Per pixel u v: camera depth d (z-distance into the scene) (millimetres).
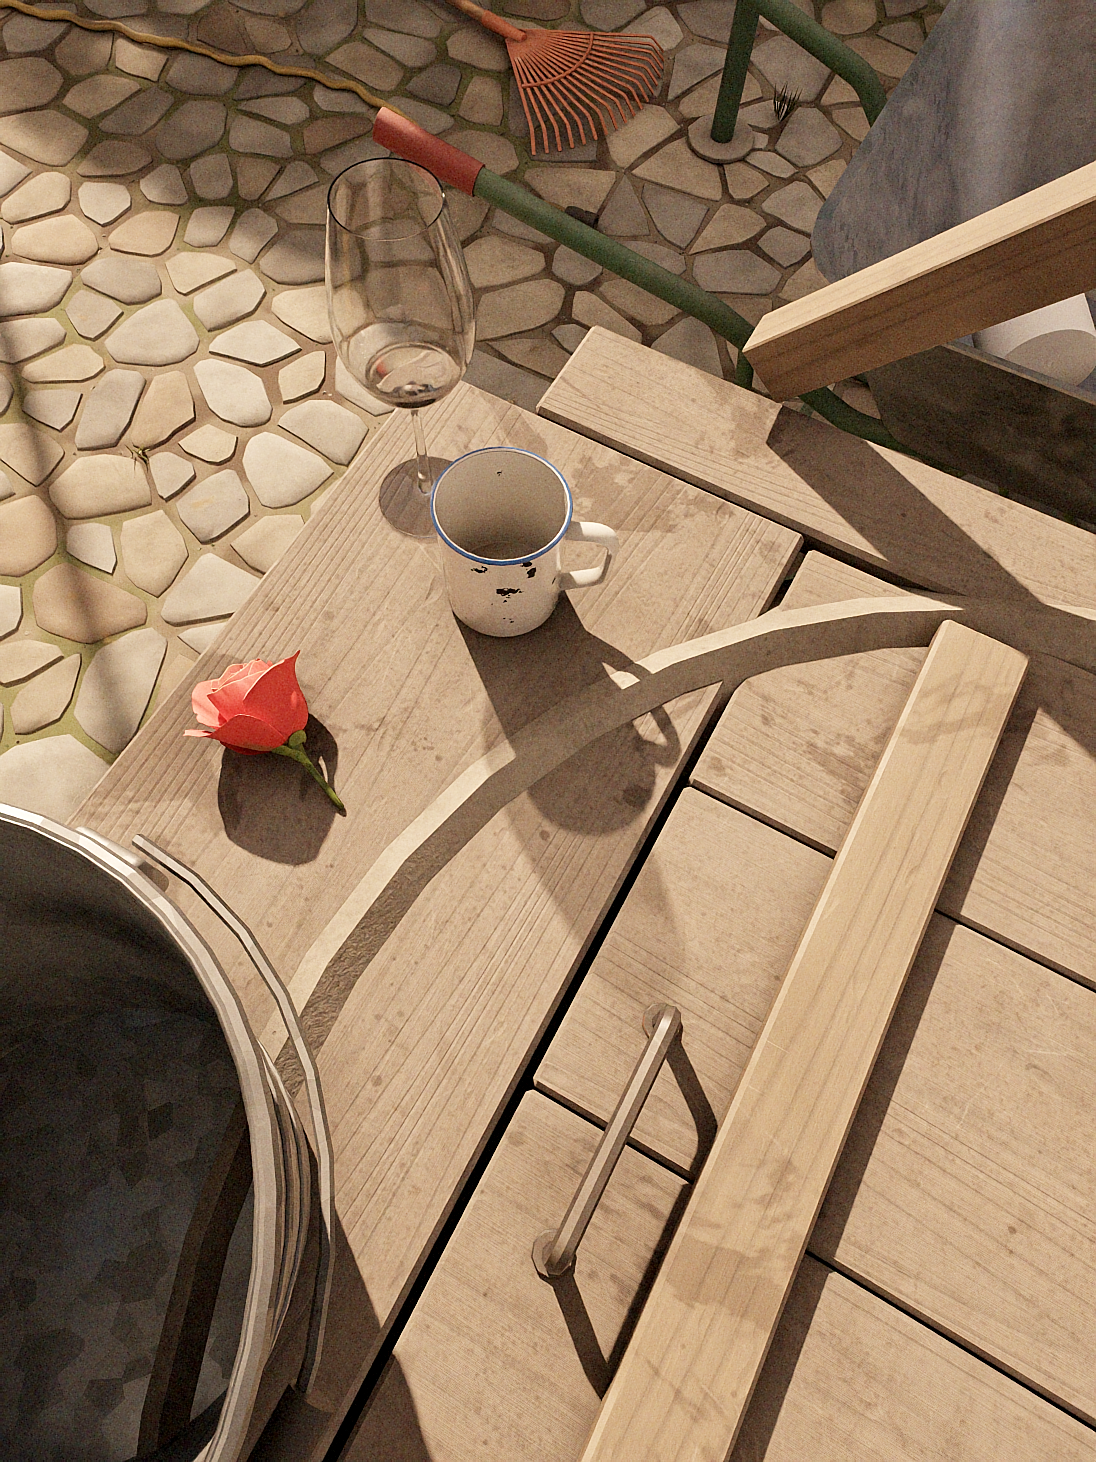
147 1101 507
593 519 667
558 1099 521
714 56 2106
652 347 1779
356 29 2115
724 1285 470
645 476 683
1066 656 636
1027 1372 476
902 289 585
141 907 304
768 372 686
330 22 2114
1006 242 534
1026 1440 466
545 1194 500
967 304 573
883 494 682
